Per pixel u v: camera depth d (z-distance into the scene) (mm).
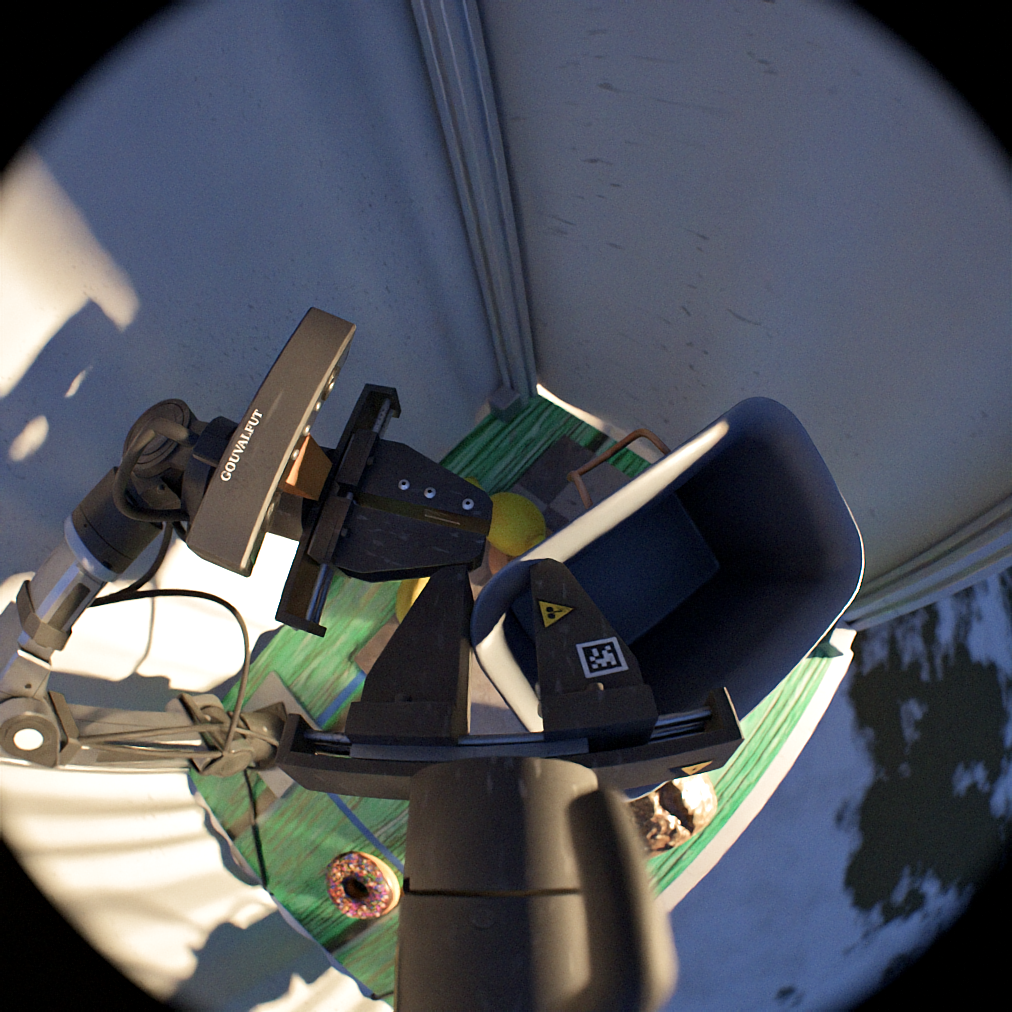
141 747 260
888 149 127
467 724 142
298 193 270
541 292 510
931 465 261
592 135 276
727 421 200
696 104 197
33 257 123
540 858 75
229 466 142
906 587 317
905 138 112
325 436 464
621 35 174
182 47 103
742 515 270
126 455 138
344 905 355
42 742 141
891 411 267
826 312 269
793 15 89
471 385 652
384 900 363
